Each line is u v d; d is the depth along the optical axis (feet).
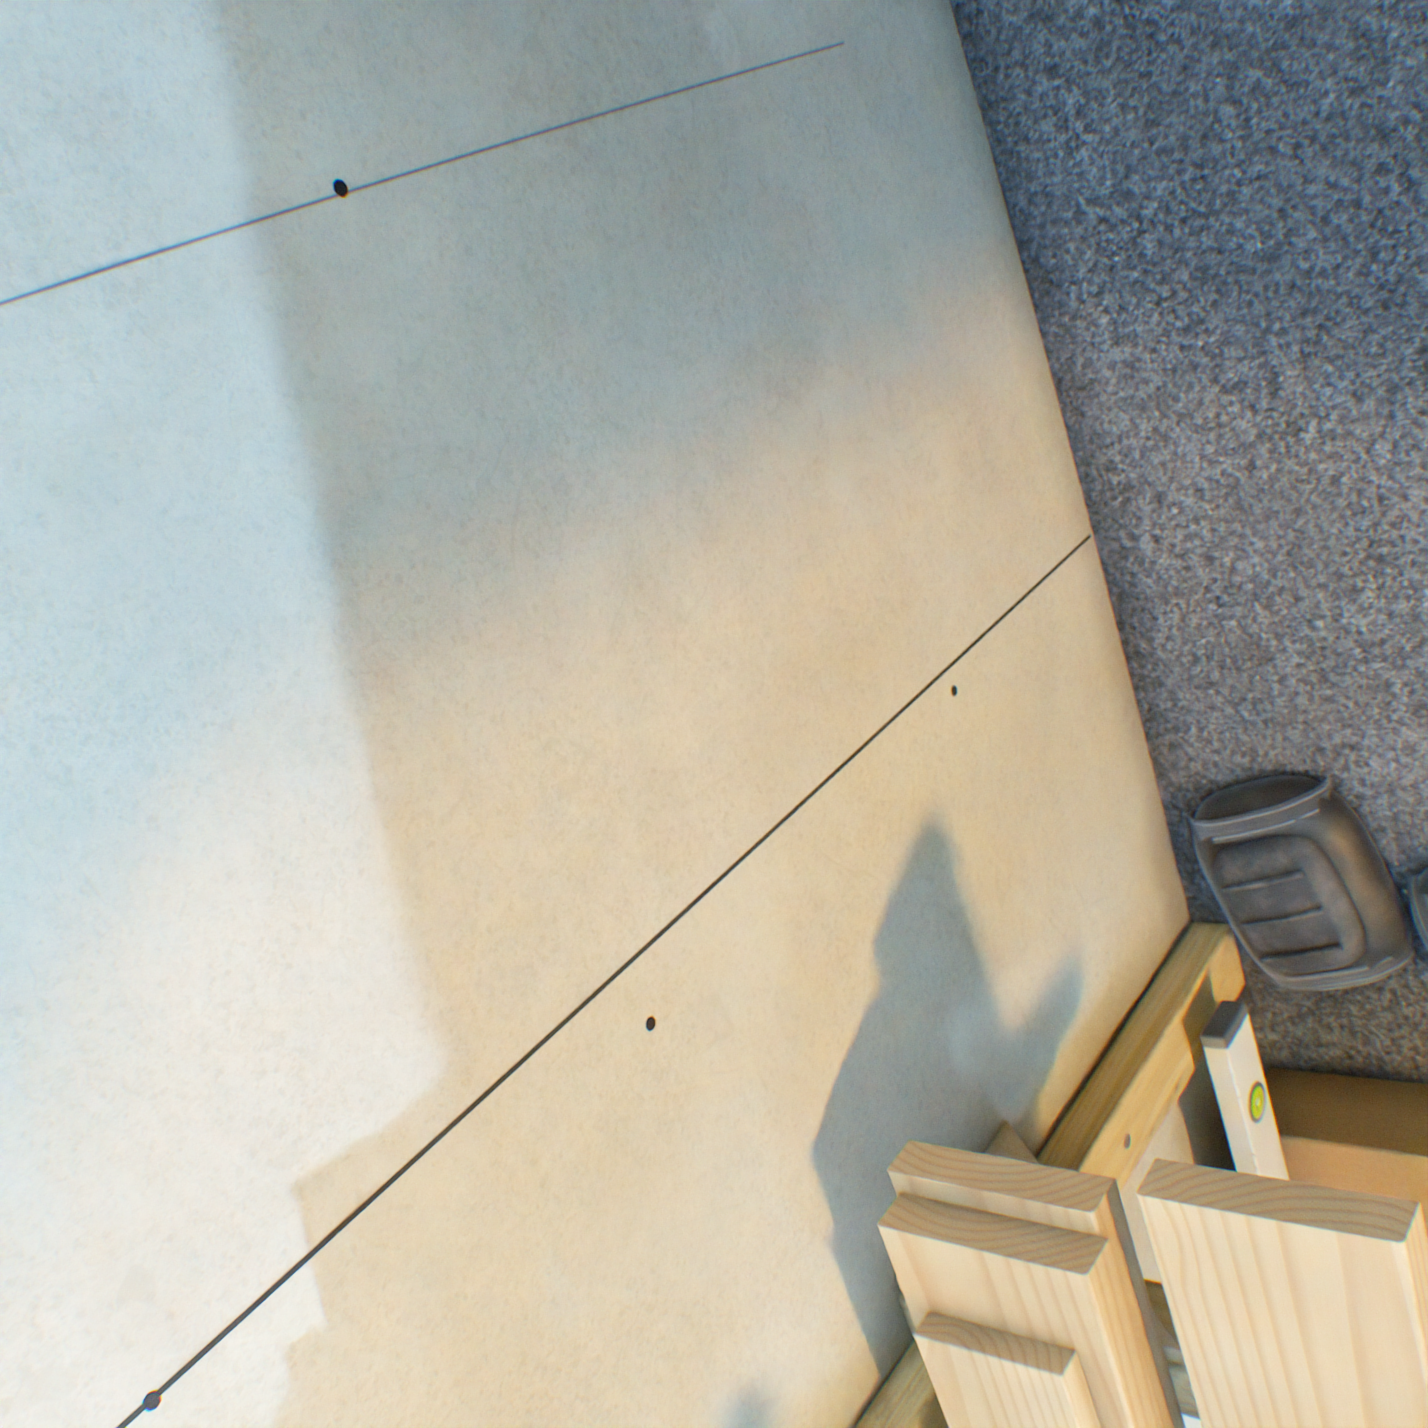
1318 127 3.069
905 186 3.249
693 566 2.706
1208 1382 2.530
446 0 2.301
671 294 2.676
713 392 2.756
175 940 1.937
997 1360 2.600
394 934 2.199
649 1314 2.583
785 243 2.927
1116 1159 3.633
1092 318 3.579
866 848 3.087
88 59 1.862
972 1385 2.683
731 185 2.807
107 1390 1.847
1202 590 3.752
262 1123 2.026
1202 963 4.061
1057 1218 2.559
